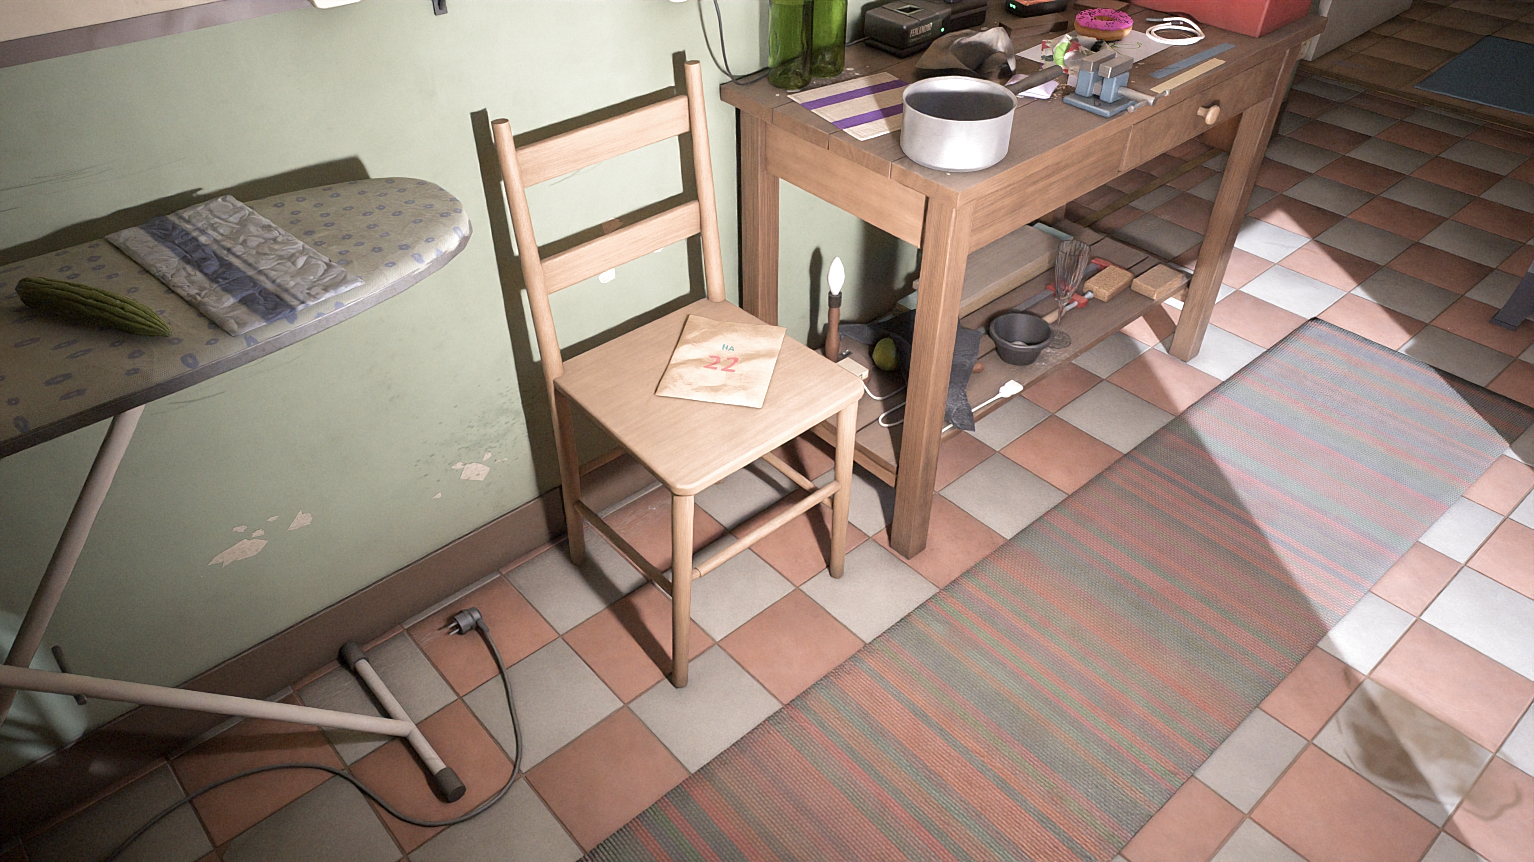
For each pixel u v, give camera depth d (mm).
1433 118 3677
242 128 1350
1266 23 1997
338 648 1862
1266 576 2028
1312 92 3860
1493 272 2899
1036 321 2242
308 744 1741
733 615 1953
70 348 1078
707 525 2134
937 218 1612
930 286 1686
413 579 1902
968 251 1672
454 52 1488
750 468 2269
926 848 1598
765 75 1861
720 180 1950
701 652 1889
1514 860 1606
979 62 1859
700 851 1592
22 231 1246
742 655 1882
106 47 1214
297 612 1775
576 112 1669
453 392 1771
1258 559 2063
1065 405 2448
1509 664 1883
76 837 1621
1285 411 2420
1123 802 1660
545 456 1988
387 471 1758
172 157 1313
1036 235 2498
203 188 1353
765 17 1837
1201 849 1609
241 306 1132
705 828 1620
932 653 1879
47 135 1218
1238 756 1733
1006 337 2266
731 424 1651
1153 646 1896
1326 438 2346
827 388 1724
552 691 1821
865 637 1915
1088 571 2035
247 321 1111
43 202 1246
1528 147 3496
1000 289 2407
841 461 1832
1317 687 1840
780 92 1809
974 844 1603
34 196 1237
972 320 2354
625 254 1766
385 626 1911
